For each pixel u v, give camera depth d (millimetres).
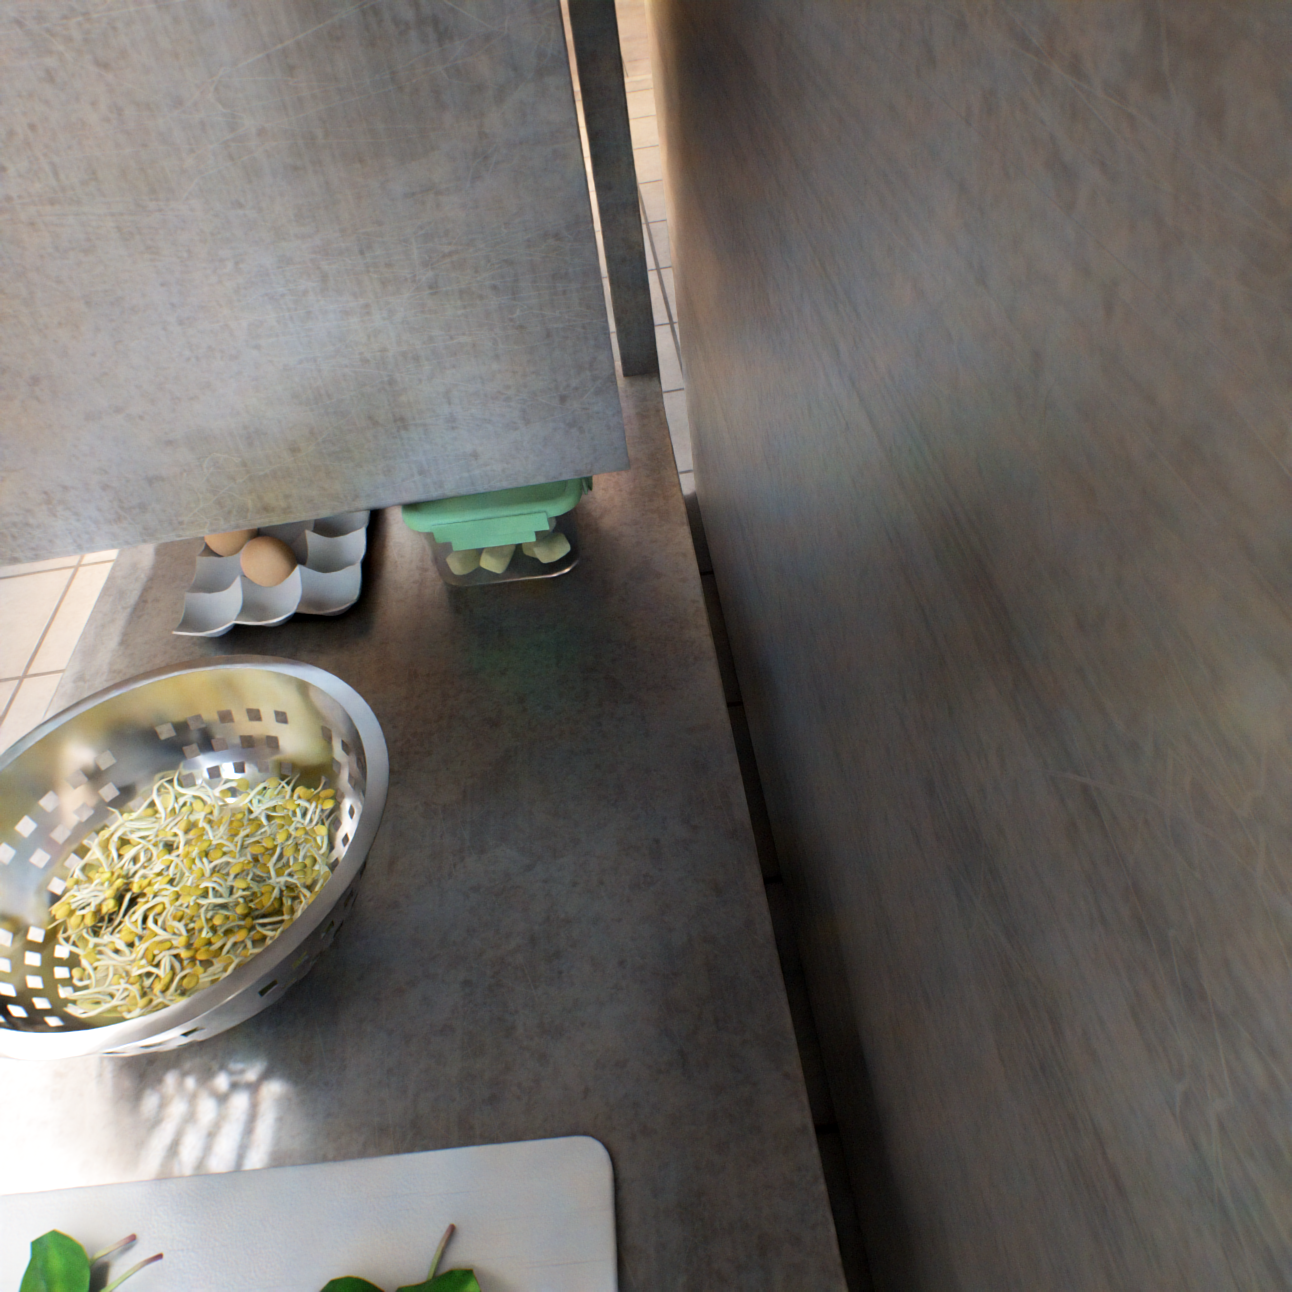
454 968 617
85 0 480
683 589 840
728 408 712
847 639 394
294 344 600
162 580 941
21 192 533
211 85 507
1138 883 168
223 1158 552
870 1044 494
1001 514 205
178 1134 565
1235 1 110
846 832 469
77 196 537
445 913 646
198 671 673
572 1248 486
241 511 673
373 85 513
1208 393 126
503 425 647
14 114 509
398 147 533
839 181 297
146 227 550
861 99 261
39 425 621
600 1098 550
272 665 668
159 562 963
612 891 642
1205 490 130
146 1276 501
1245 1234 149
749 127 442
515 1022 587
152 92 507
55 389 606
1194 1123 160
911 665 299
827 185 313
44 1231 522
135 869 642
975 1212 323
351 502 675
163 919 614
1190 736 144
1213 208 120
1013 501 198
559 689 776
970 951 281
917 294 239
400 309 591
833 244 317
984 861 254
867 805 405
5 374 598
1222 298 121
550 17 500
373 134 528
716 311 694
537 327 605
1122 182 139
